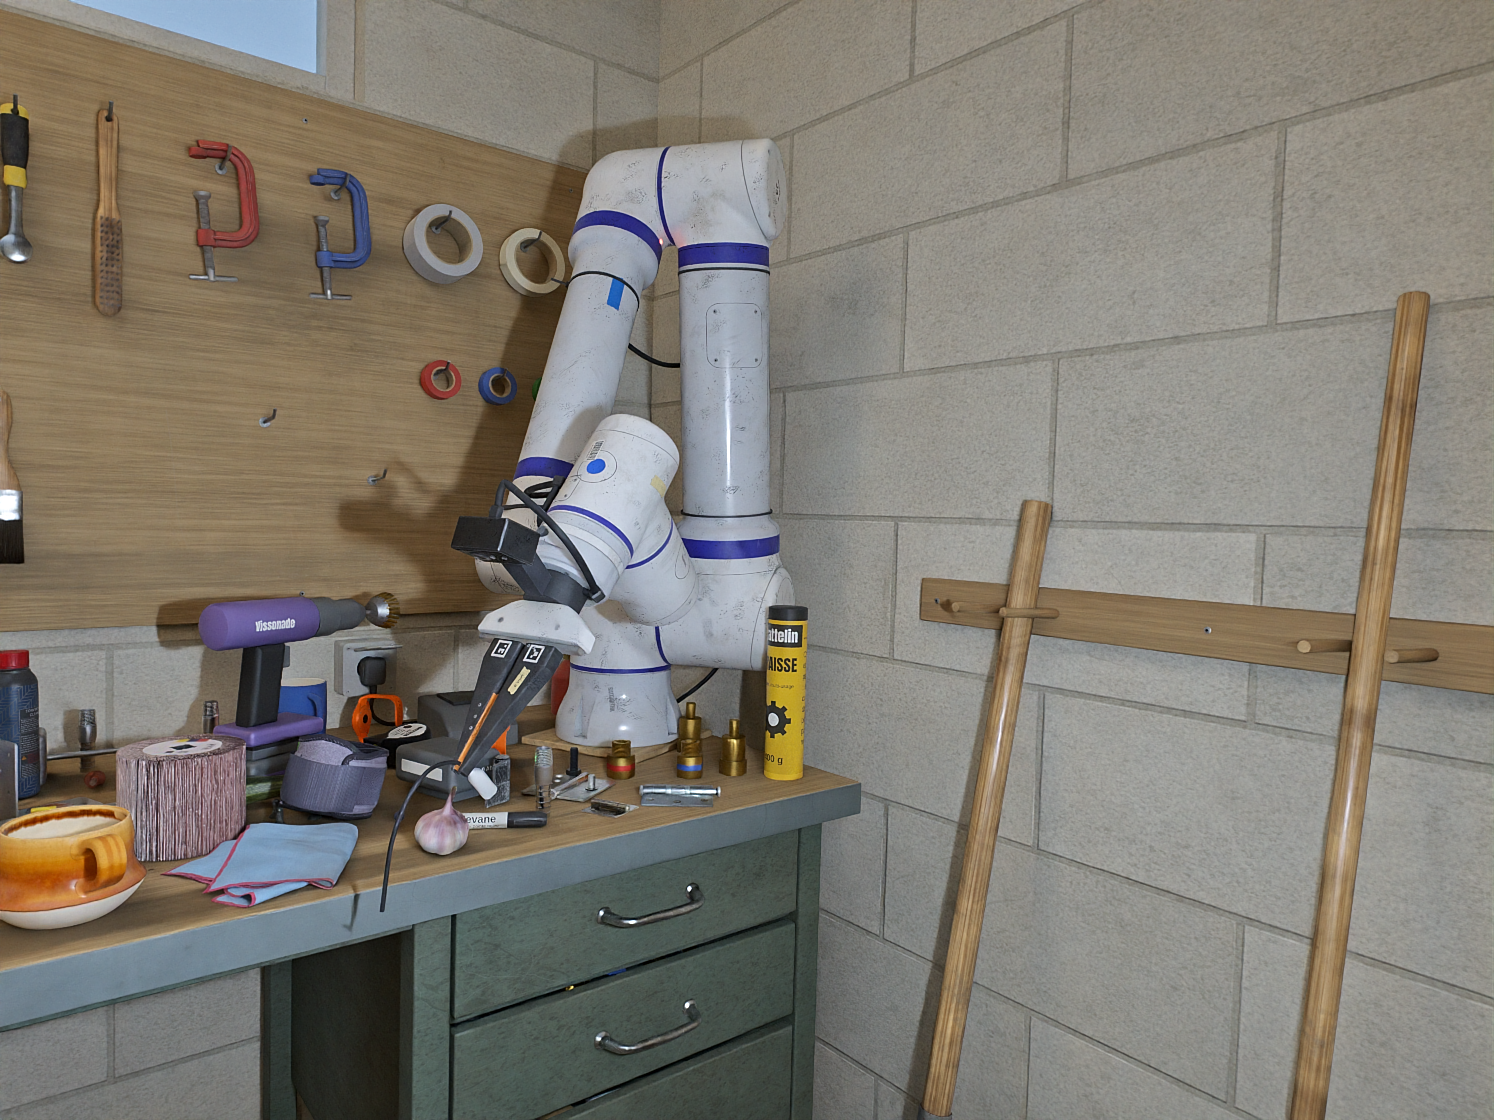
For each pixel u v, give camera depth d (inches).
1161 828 43.54
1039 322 48.23
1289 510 39.26
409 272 61.99
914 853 54.81
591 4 70.05
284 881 34.95
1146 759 44.06
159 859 37.76
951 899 52.79
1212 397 41.62
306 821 42.99
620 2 71.54
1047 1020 48.19
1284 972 39.54
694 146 52.24
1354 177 37.34
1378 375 36.76
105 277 50.35
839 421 59.18
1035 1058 48.74
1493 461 34.04
